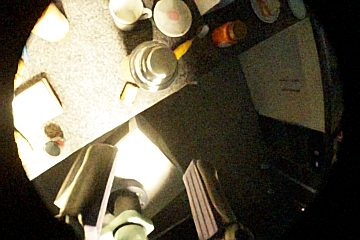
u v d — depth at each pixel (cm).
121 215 42.5
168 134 149.1
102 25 37.6
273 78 128.9
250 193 218.2
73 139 40.2
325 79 84.1
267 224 269.9
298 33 88.1
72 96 38.3
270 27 58.5
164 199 65.9
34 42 31.9
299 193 155.9
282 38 100.8
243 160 195.9
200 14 46.8
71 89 37.9
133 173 58.2
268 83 137.3
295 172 164.3
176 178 65.9
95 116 41.4
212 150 173.0
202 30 47.7
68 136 39.5
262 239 284.9
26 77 32.7
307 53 90.1
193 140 161.0
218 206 5.4
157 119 142.0
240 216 222.9
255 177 214.0
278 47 108.0
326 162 113.5
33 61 32.8
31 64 32.7
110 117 42.9
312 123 114.3
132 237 37.2
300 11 64.1
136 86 44.0
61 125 38.4
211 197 5.8
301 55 95.0
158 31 43.2
